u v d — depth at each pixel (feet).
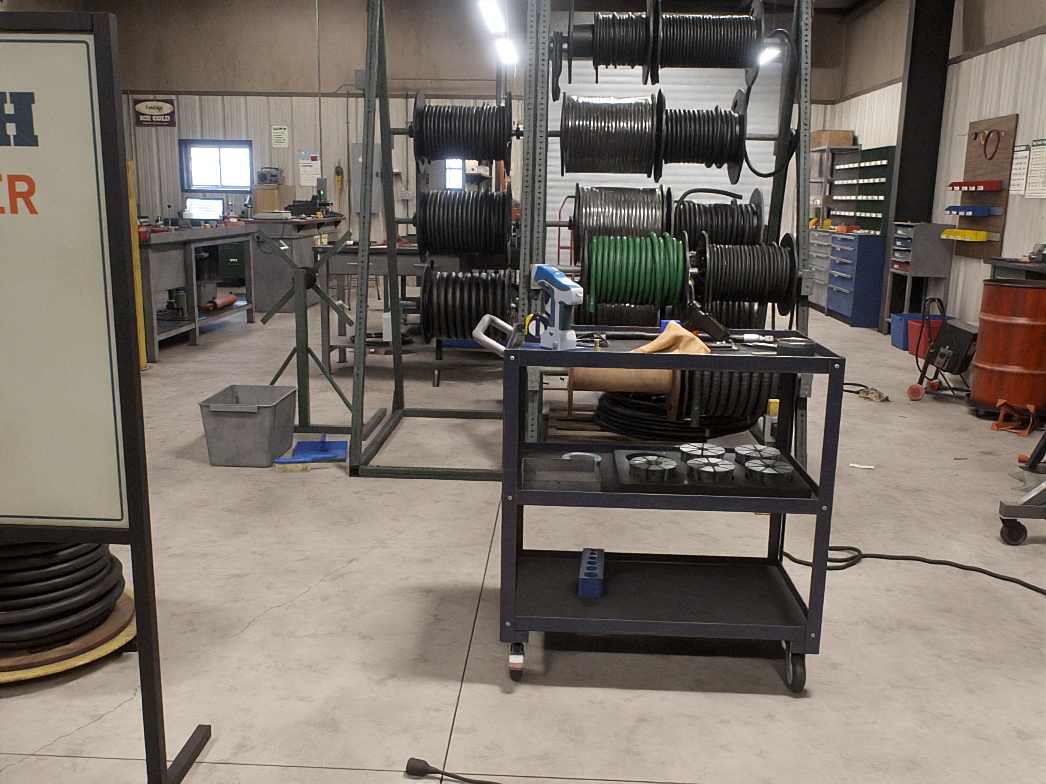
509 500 7.506
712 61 14.403
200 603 9.302
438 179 41.173
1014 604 9.632
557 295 7.571
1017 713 7.567
